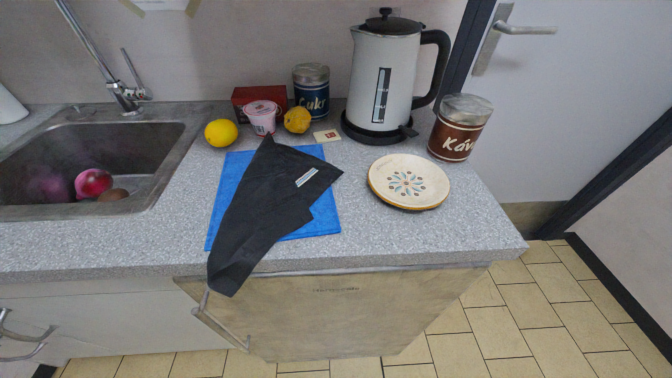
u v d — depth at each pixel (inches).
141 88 23.57
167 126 24.76
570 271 50.75
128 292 19.72
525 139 37.20
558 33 26.75
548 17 25.59
